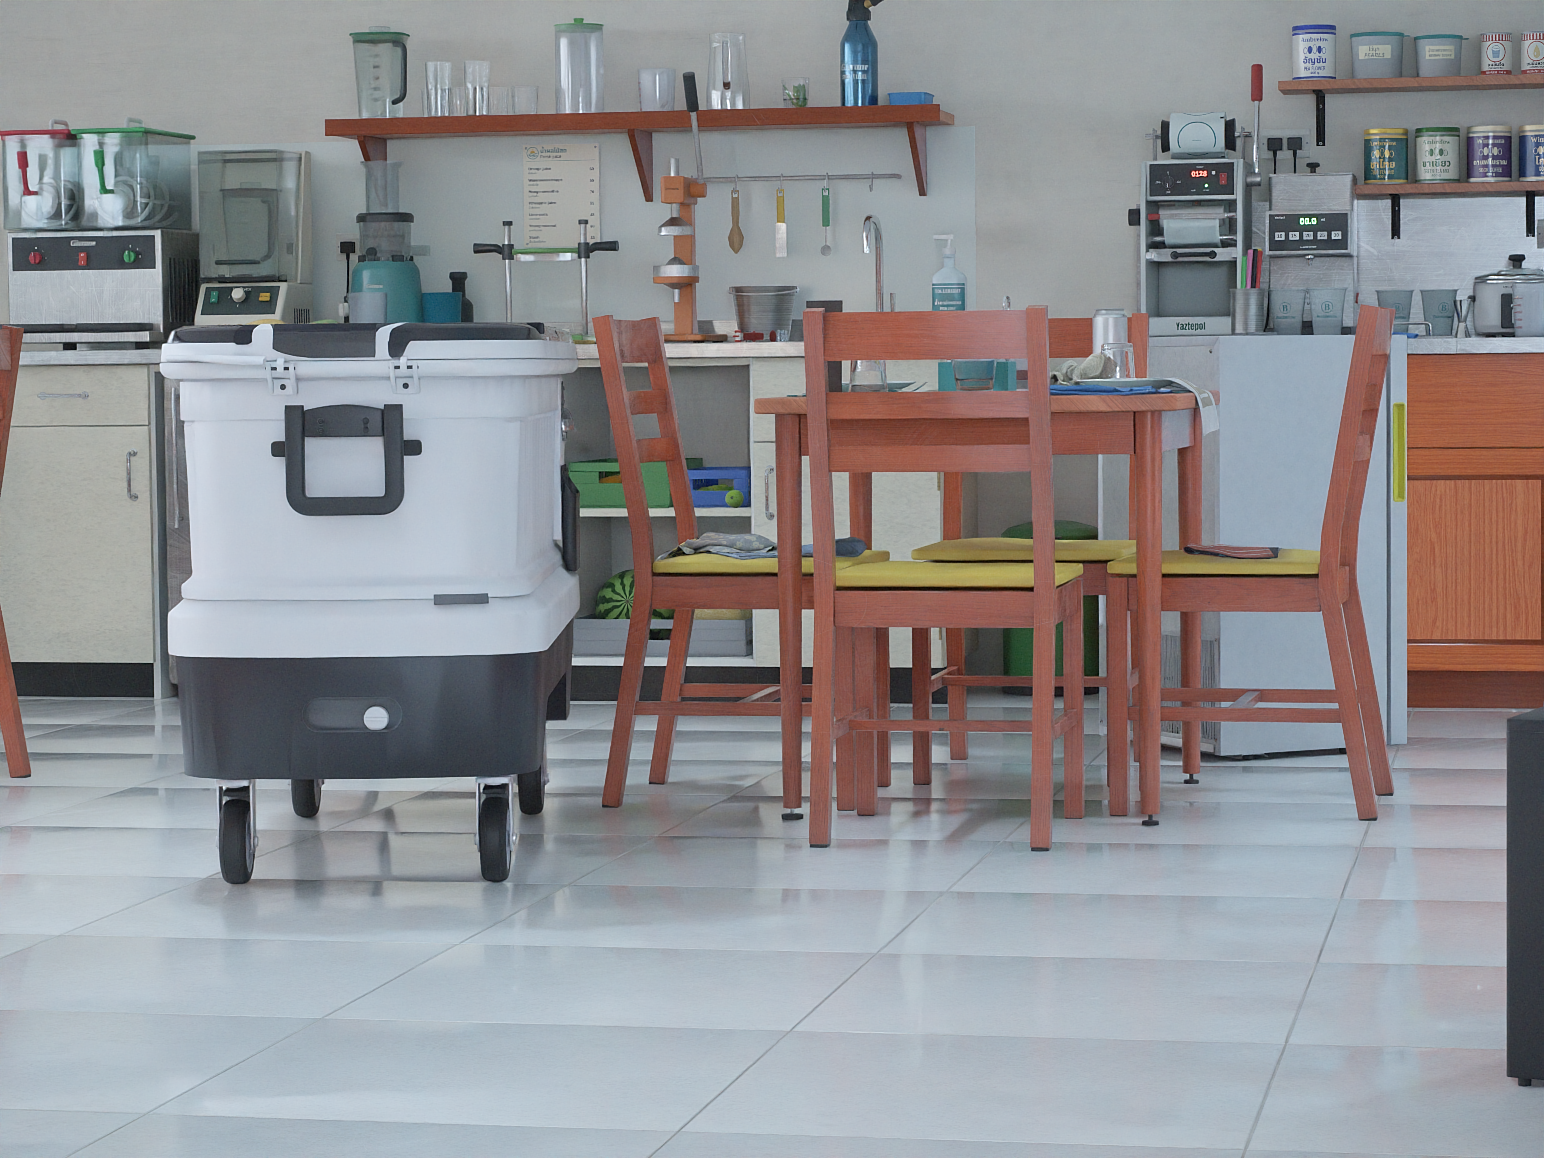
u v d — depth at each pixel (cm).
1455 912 544.0
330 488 566.7
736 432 938.6
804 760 760.3
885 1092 415.2
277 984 492.2
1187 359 752.4
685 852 619.9
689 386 940.4
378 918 549.8
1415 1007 465.4
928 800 689.1
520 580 574.2
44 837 649.2
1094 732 810.4
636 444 681.4
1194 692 696.3
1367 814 651.9
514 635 571.4
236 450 567.6
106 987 491.3
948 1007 469.1
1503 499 846.3
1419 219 901.4
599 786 717.7
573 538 657.9
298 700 569.8
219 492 569.2
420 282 935.8
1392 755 757.3
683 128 924.4
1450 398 846.7
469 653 569.5
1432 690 857.8
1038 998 475.0
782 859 609.9
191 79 963.6
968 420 651.5
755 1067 430.8
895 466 620.7
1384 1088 414.3
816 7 929.0
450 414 566.3
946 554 710.2
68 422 915.2
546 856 616.8
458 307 931.6
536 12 943.8
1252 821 652.8
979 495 927.8
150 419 912.3
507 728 573.5
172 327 931.9
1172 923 536.5
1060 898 562.4
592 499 896.6
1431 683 857.8
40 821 672.1
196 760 575.1
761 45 932.4
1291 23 905.3
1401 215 902.2
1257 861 601.2
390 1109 408.7
